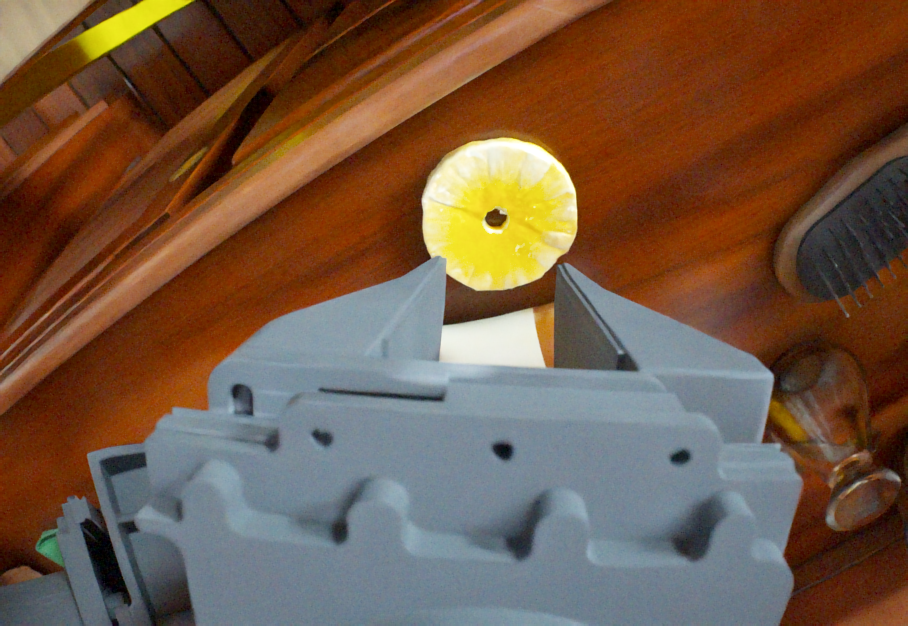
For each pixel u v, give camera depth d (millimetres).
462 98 296
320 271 344
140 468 221
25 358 349
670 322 116
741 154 308
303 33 824
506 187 311
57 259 713
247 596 77
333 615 77
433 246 326
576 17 248
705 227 330
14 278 748
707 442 75
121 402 396
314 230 331
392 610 76
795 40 275
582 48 282
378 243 336
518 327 333
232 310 357
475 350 335
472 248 328
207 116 756
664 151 308
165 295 352
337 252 338
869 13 263
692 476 76
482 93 294
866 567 461
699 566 72
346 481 78
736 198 321
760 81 287
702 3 268
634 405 83
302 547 75
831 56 277
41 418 407
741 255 338
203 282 348
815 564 495
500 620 73
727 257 339
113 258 417
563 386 88
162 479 80
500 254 330
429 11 369
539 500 76
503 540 78
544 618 74
